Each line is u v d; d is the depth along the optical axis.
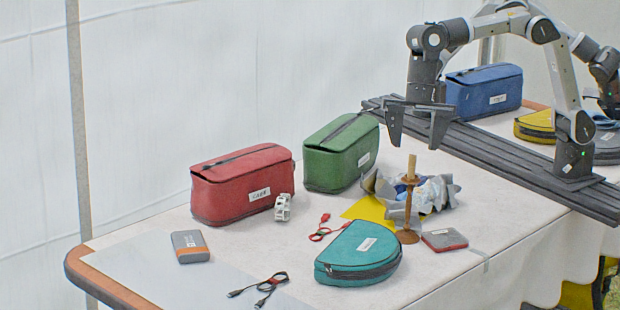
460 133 2.623
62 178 2.221
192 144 2.473
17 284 2.216
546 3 3.456
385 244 2.044
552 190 2.356
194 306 1.909
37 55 2.080
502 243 2.167
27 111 2.103
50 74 2.117
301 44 2.643
